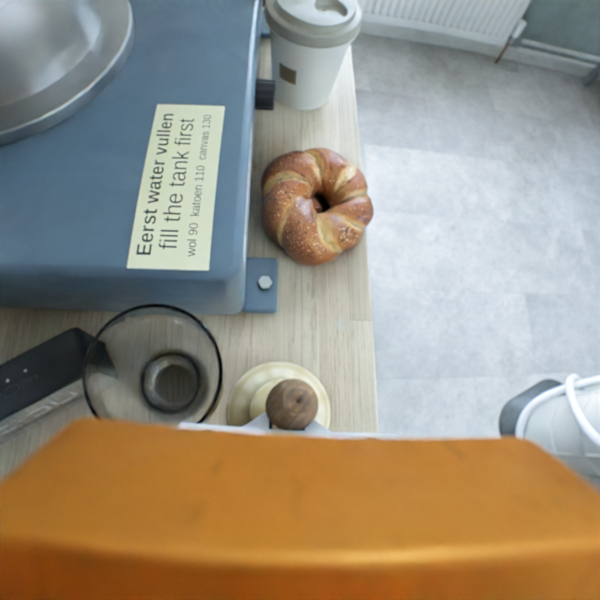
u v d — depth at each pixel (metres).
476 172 1.583
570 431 1.001
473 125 1.673
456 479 0.061
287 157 0.354
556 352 1.365
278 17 0.319
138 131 0.268
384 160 1.535
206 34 0.309
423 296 1.366
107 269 0.234
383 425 1.207
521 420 1.187
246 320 0.336
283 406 0.166
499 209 1.537
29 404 0.240
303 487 0.057
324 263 0.351
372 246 1.403
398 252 1.409
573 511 0.052
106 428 0.069
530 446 0.074
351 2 0.331
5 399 0.235
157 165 0.261
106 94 0.276
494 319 1.374
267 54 0.441
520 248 1.490
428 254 1.423
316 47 0.328
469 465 0.066
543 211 1.570
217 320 0.333
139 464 0.059
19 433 0.276
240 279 0.263
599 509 0.052
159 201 0.252
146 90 0.281
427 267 1.405
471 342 1.334
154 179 0.257
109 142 0.263
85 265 0.232
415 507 0.053
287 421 0.174
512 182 1.595
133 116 0.272
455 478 0.062
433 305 1.360
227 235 0.251
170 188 0.256
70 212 0.242
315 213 0.346
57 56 0.250
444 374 1.285
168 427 0.073
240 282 0.268
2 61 0.225
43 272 0.230
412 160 1.555
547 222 1.554
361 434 0.178
